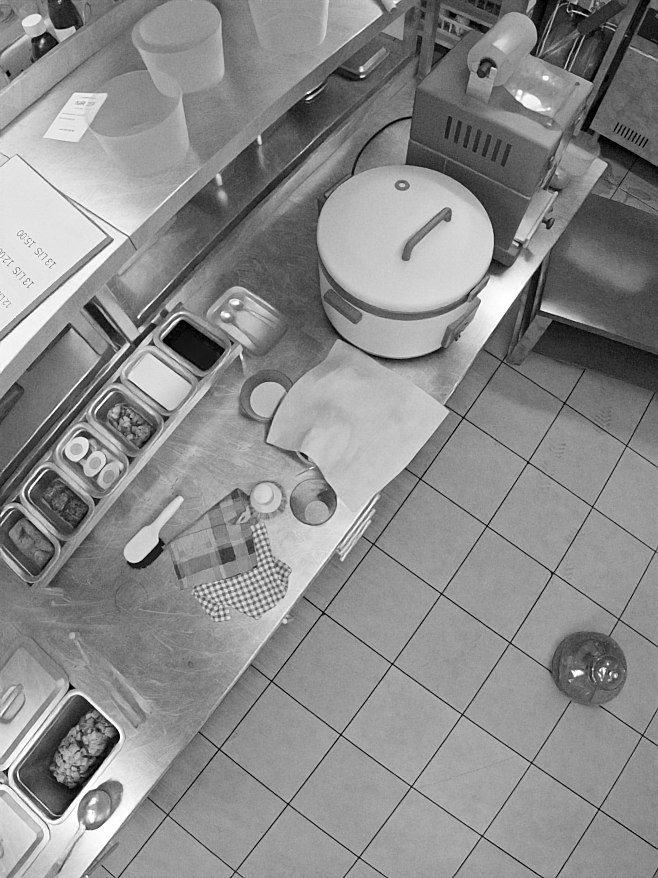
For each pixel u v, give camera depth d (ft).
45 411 3.783
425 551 6.506
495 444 6.902
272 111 2.126
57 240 1.889
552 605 6.265
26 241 1.894
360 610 6.306
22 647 3.408
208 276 4.295
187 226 4.256
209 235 4.222
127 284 4.098
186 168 1.992
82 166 2.017
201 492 3.781
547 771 5.671
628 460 6.799
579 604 6.258
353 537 4.934
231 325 4.180
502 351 7.306
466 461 6.842
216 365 3.742
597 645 5.580
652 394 7.078
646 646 6.070
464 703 5.947
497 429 6.964
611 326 5.794
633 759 5.666
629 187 8.213
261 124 2.124
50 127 2.097
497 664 6.073
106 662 3.364
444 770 5.717
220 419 3.946
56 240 1.889
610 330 5.778
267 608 3.475
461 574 6.411
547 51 3.343
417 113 3.453
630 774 5.615
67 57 2.146
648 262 6.059
